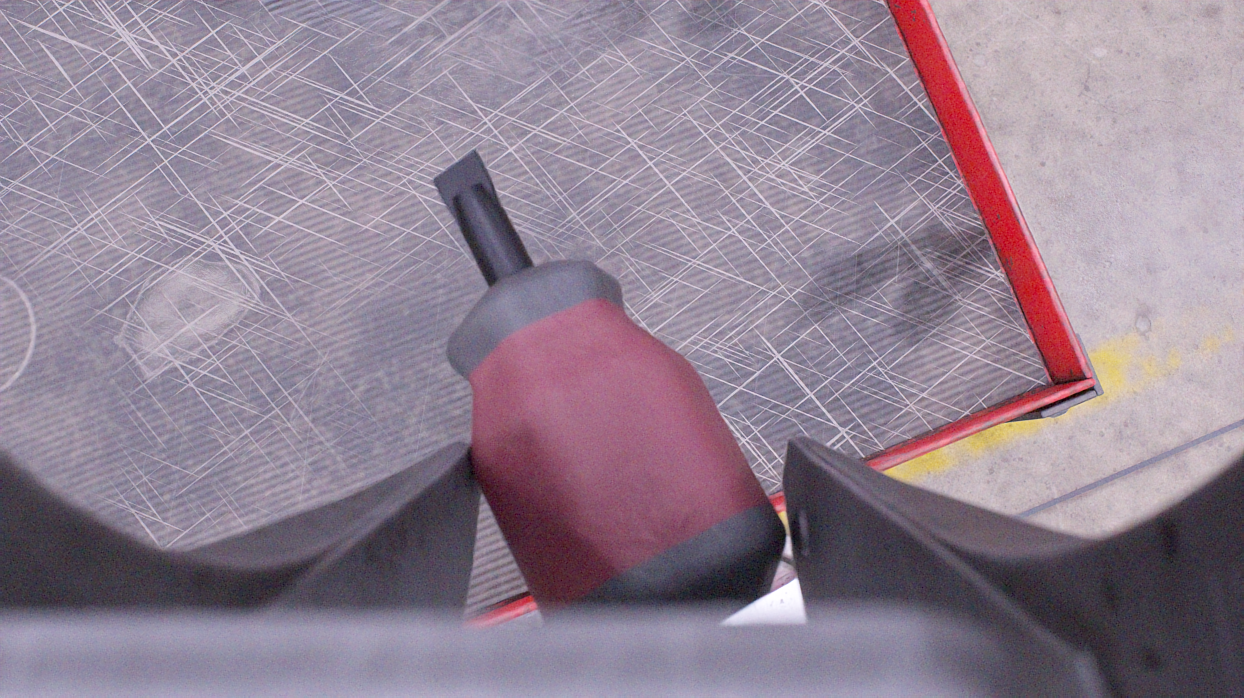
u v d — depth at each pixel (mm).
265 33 503
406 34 506
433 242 493
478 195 157
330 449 479
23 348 481
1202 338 1387
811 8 514
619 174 500
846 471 116
